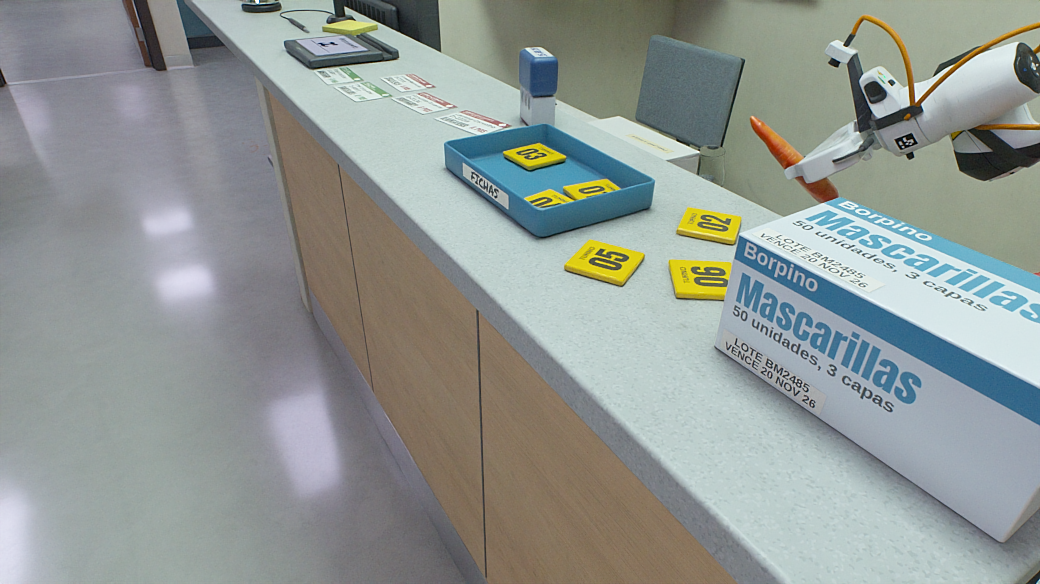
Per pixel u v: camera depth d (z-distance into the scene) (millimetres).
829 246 363
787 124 2235
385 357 1520
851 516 311
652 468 347
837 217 395
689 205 606
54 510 1590
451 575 1461
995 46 1644
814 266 344
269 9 1405
